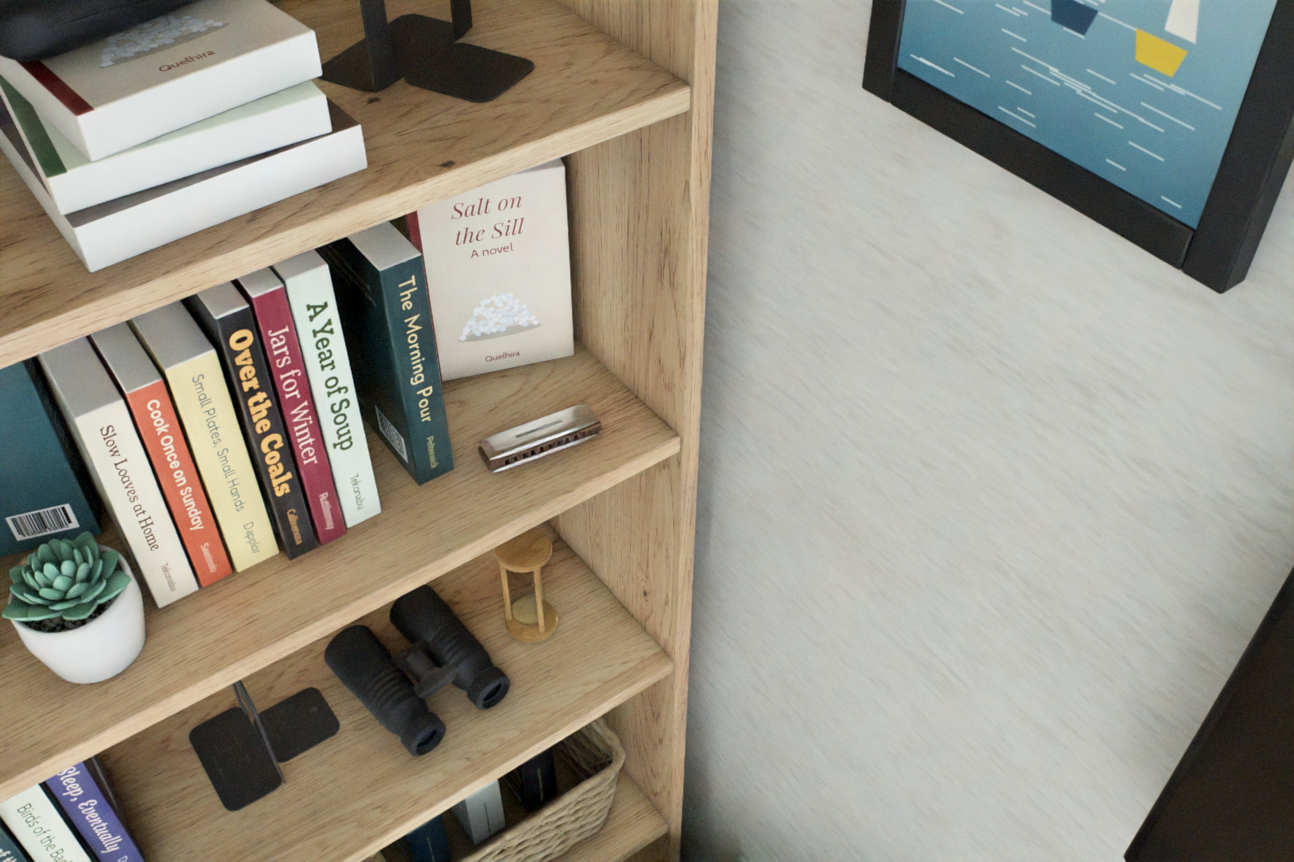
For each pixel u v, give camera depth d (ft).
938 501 2.900
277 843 3.542
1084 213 2.089
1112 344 2.252
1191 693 2.453
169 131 2.090
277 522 2.881
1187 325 2.092
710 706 4.611
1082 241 2.210
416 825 3.638
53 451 2.819
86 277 2.081
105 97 2.003
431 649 3.908
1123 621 2.536
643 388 3.375
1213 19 1.745
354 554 2.994
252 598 2.891
